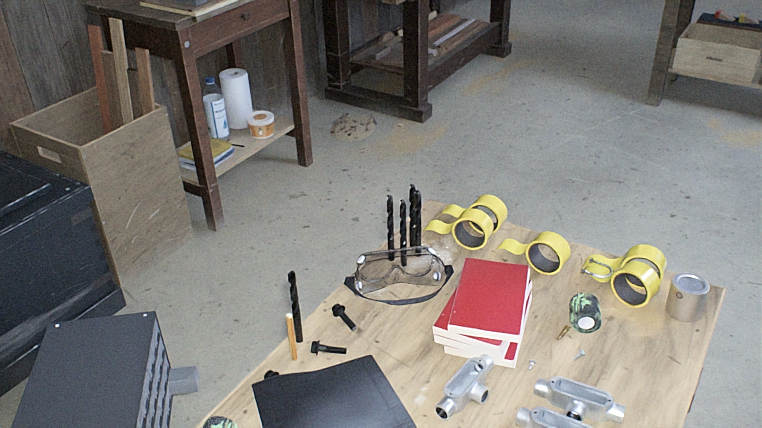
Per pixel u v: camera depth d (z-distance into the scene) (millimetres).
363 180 2984
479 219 1354
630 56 4082
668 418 1031
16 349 1995
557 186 2902
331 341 1184
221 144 2749
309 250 2574
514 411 1049
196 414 1947
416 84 3332
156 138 2362
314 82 3704
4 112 2288
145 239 2447
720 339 2136
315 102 3662
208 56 2997
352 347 1171
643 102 3556
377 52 3550
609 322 1205
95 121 2549
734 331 2163
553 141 3232
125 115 2459
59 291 2067
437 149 3197
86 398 1641
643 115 3432
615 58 4062
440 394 1081
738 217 2678
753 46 3437
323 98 3702
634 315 1218
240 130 2968
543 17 4709
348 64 3590
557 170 3011
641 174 2964
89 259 2129
